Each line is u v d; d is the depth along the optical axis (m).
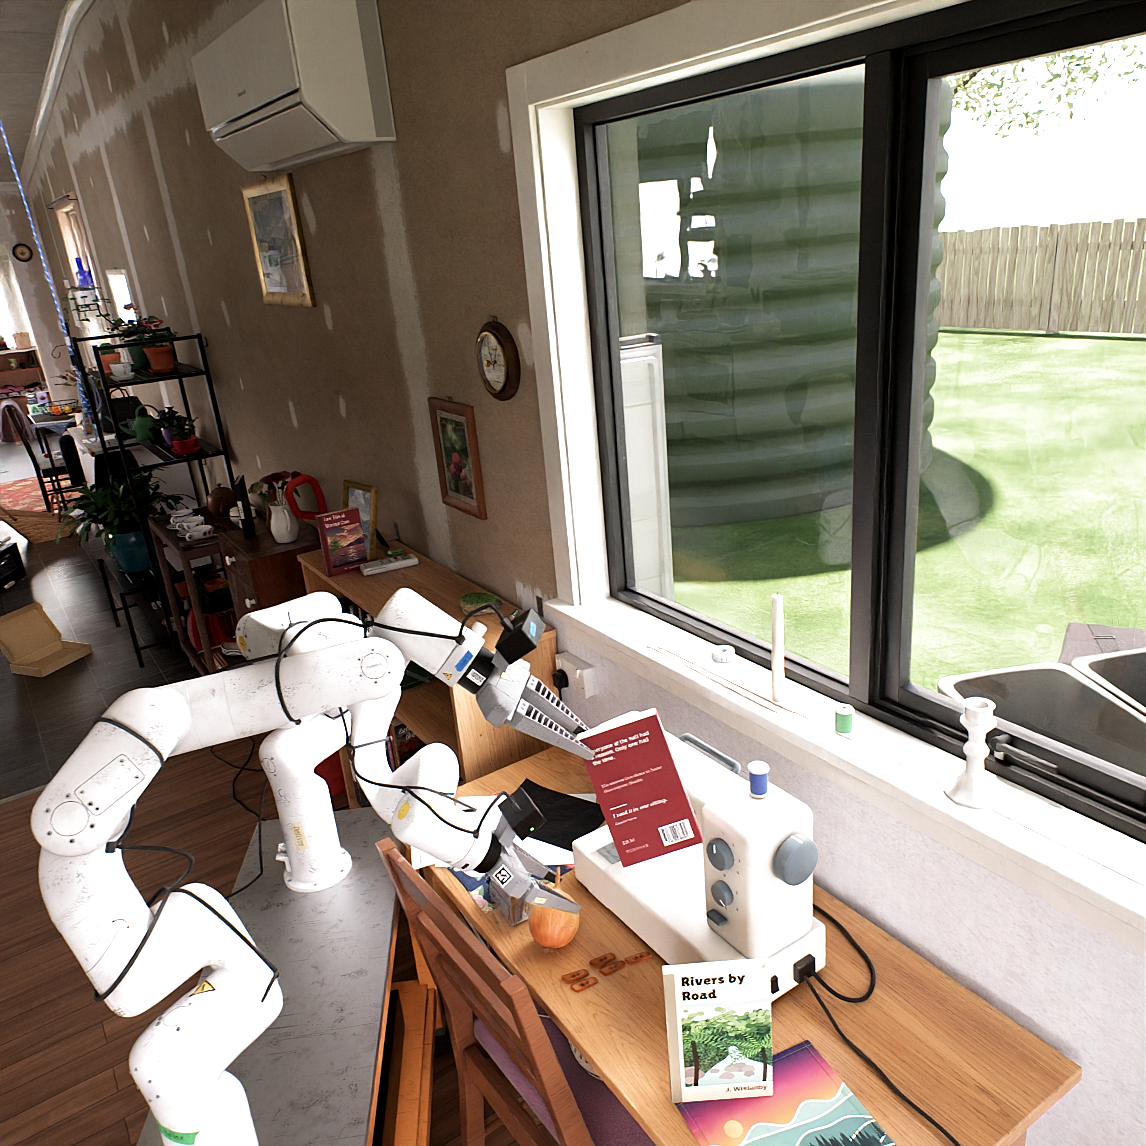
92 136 5.143
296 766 1.676
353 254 2.582
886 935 1.449
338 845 1.801
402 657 1.155
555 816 1.803
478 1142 1.818
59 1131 2.139
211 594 4.752
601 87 1.536
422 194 2.152
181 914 1.122
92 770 1.025
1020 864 1.185
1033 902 1.247
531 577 2.205
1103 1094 1.240
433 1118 2.072
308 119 2.123
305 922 1.685
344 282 2.692
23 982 2.584
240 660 4.127
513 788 1.906
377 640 1.142
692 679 1.677
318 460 3.350
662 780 1.240
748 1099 1.207
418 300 2.318
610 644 1.882
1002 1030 1.275
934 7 1.100
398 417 2.625
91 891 1.070
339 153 2.384
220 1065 1.094
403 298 2.388
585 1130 1.370
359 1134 1.285
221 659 4.109
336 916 1.692
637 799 1.246
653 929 1.426
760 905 1.265
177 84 3.543
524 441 2.060
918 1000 1.331
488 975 1.304
